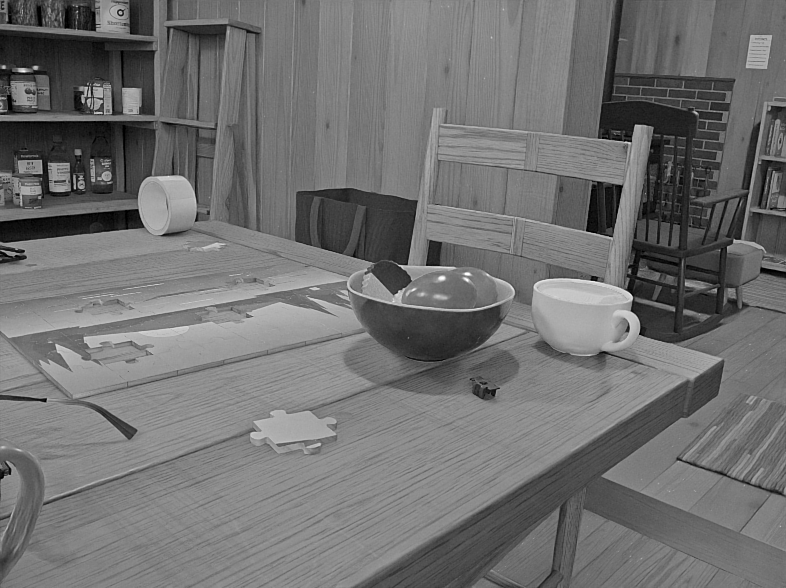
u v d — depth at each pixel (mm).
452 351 666
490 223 1270
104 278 923
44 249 1052
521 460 523
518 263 1912
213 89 2716
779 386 2819
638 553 1711
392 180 2187
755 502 1961
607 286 785
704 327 3420
